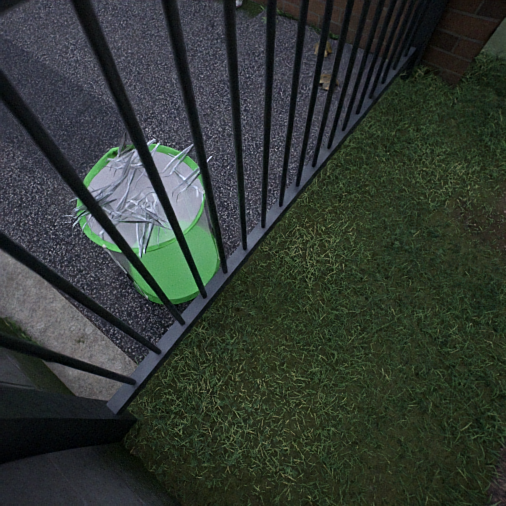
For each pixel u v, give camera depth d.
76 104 1.772
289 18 1.991
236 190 1.520
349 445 1.103
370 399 1.157
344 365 1.205
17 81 1.862
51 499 0.629
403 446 1.090
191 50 1.909
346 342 1.221
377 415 1.137
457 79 1.669
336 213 1.453
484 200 1.453
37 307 1.334
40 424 0.643
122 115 0.456
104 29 2.018
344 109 1.688
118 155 0.950
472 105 1.673
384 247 1.380
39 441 0.677
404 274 1.318
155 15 2.053
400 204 1.459
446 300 1.275
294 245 1.400
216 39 1.939
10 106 0.332
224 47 1.908
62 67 1.895
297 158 1.579
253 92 1.759
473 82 1.719
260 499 1.054
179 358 1.215
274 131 1.649
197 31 1.975
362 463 1.081
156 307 1.314
